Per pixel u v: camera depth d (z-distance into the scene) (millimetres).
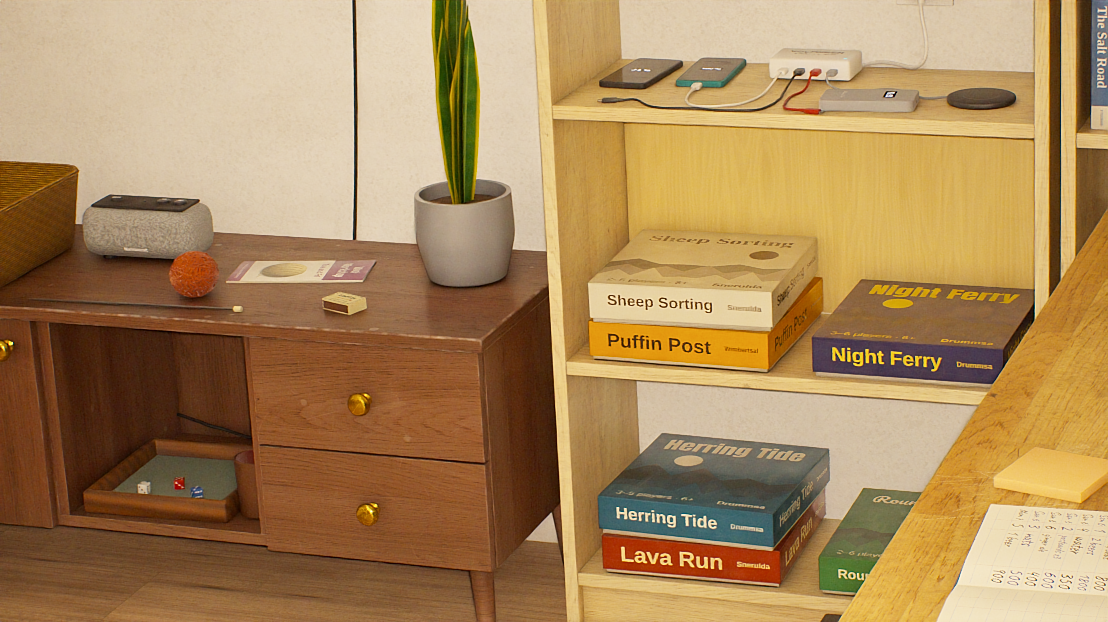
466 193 4233
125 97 4609
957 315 4041
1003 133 3789
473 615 4319
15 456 4343
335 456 4142
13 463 4349
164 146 4612
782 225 4255
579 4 4085
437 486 4097
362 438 4117
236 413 4642
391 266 4342
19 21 4635
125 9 4559
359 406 4064
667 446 4367
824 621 2196
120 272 4387
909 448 4317
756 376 4025
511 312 4097
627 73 4126
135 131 4622
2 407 4324
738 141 4238
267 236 4533
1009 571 2112
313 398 4125
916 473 4325
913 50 4122
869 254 4220
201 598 4434
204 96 4558
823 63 4046
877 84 4024
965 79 4025
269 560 4565
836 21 4149
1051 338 2637
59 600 4455
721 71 4106
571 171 4097
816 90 4009
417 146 4451
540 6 3964
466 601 4370
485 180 4285
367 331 4049
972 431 2418
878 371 3967
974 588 2088
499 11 4332
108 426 4461
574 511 4197
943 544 2190
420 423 4075
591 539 4275
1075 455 2328
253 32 4491
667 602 4208
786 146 4214
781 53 4096
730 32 4212
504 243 4209
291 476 4179
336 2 4424
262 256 4429
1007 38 4068
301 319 4116
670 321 4056
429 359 4037
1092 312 2702
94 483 4392
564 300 4102
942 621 2025
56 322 4230
